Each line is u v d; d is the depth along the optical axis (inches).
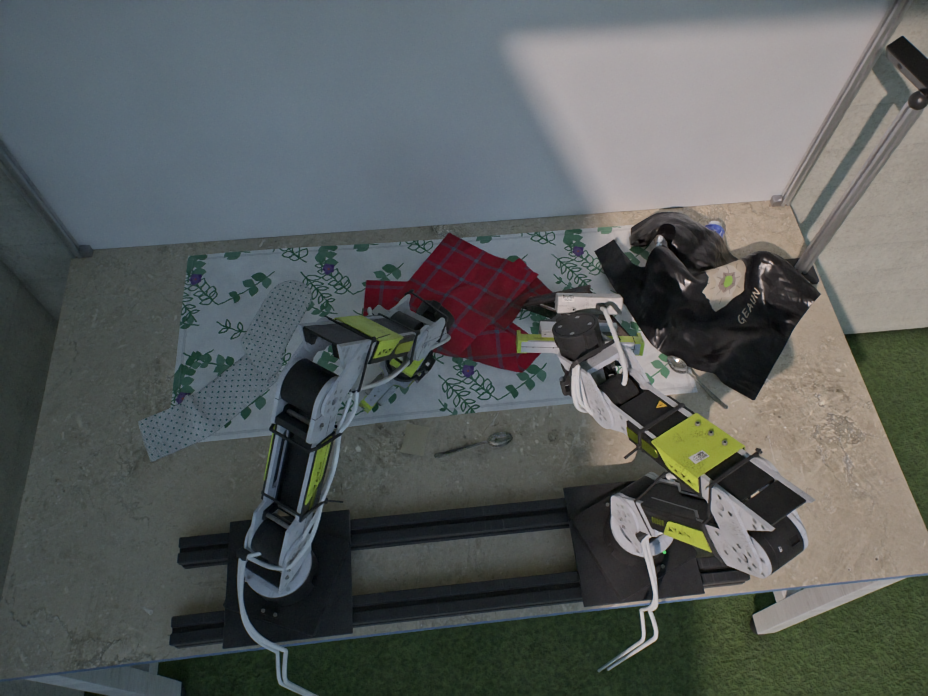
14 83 43.92
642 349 42.15
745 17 45.52
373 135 50.40
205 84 45.36
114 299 55.25
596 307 39.00
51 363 52.45
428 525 45.87
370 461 49.28
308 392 33.18
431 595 43.52
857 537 47.46
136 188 52.32
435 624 44.22
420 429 50.23
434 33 43.98
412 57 45.28
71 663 42.80
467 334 53.67
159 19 41.32
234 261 57.20
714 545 33.08
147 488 48.04
